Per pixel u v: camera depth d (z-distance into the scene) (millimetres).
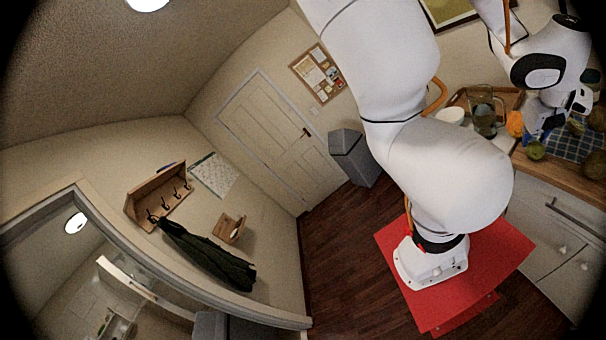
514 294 274
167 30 585
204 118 1749
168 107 1290
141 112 949
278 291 1112
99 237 1146
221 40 1133
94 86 385
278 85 1723
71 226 531
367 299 945
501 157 67
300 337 982
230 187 1644
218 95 1668
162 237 682
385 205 1513
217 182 1506
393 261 374
